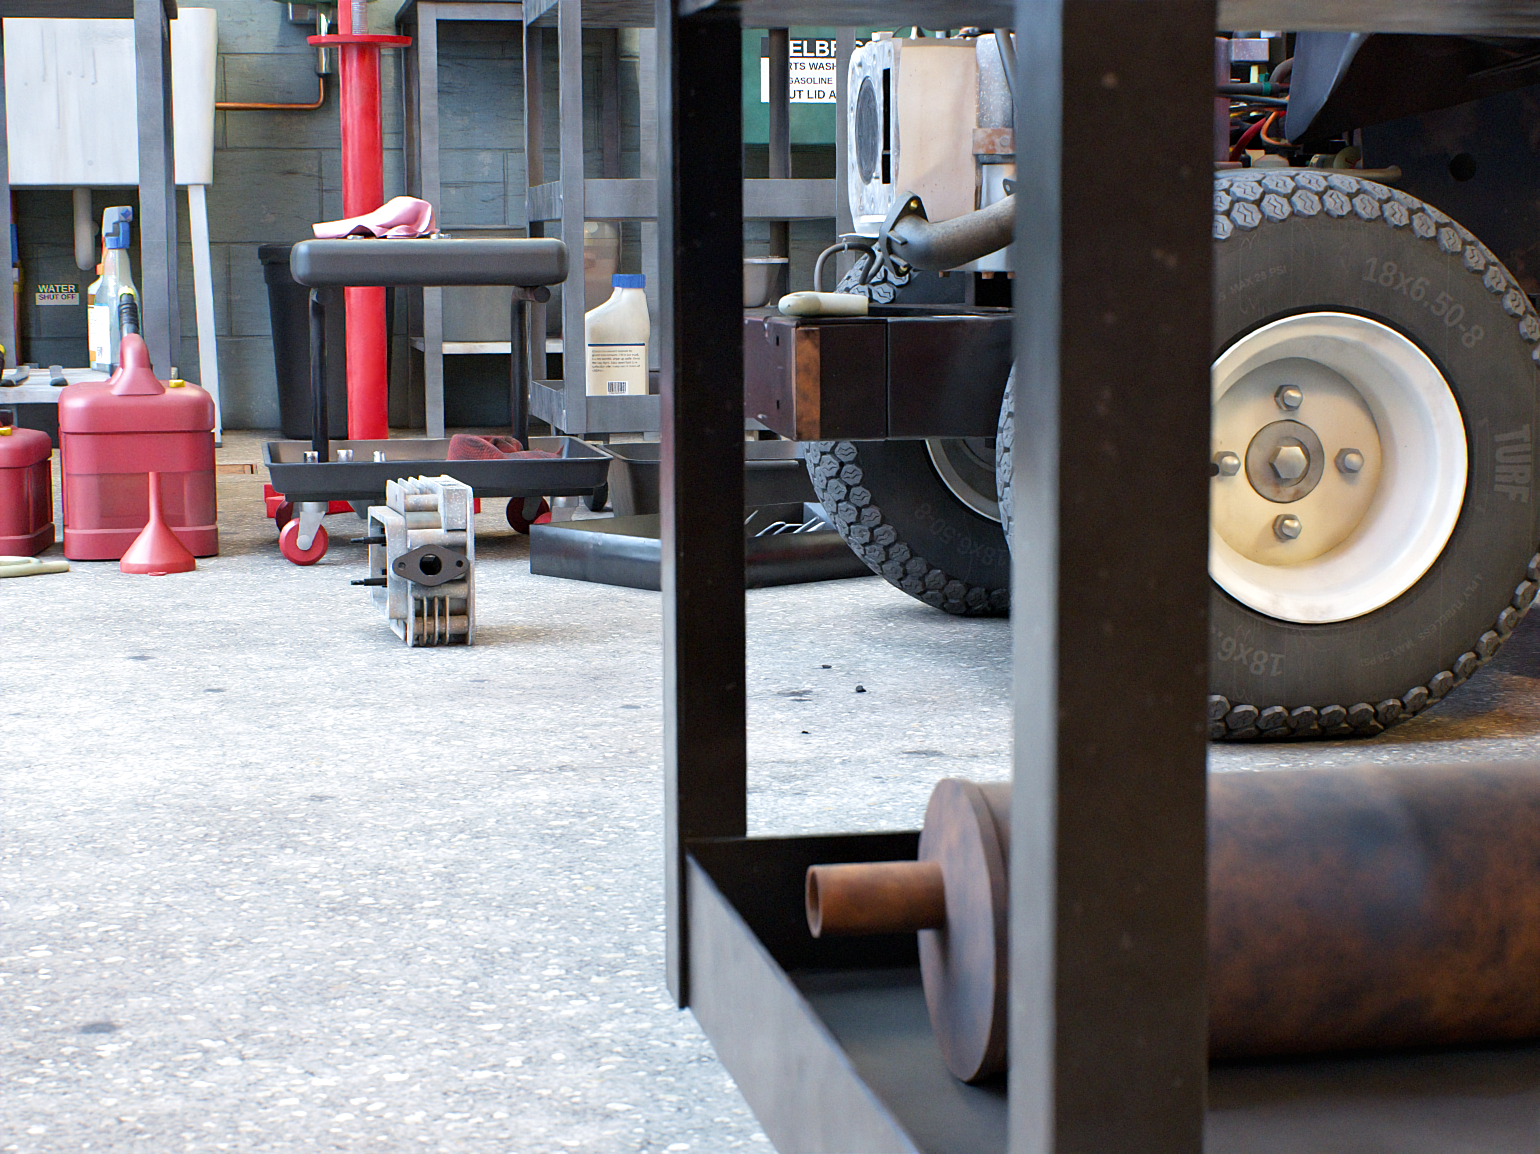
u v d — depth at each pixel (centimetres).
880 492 286.6
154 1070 132.0
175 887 170.3
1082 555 50.9
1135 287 50.6
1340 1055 89.8
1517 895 86.5
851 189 257.4
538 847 181.2
